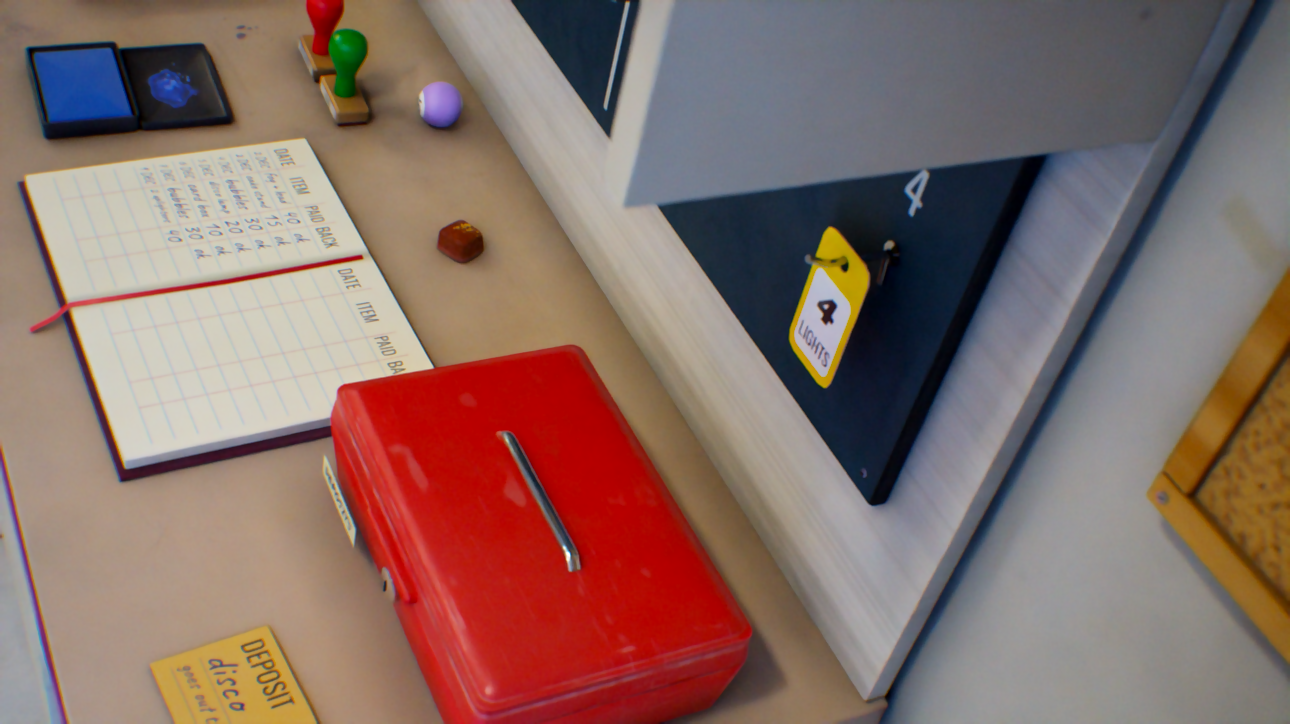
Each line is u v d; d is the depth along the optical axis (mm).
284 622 867
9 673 1805
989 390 748
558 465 885
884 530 854
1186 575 686
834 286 778
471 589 807
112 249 1046
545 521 846
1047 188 685
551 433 903
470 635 786
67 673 814
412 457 867
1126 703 737
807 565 937
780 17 480
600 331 1103
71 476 912
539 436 899
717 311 982
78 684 810
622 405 1052
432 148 1226
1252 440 614
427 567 815
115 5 1289
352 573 902
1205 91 610
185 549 890
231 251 1069
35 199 1068
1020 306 716
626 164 503
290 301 1043
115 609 850
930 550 817
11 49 1215
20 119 1151
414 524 833
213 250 1066
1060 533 760
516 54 1201
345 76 1212
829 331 790
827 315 789
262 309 1032
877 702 908
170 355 984
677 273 1023
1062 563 763
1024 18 530
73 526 885
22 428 931
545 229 1177
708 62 481
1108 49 563
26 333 990
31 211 1073
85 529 886
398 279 1102
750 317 921
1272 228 608
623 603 820
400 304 1082
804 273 858
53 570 860
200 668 829
